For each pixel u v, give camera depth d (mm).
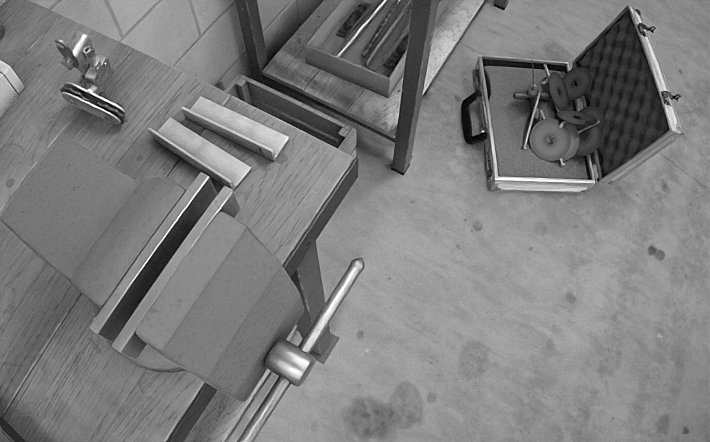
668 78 1752
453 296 1438
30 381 479
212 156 574
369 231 1517
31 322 504
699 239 1490
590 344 1372
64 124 604
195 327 325
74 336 500
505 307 1423
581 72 1601
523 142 1573
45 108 616
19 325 503
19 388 476
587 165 1533
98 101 575
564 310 1414
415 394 1334
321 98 1483
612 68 1476
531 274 1459
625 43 1417
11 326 502
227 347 350
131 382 482
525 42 1801
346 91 1492
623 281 1443
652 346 1360
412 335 1397
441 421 1304
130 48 650
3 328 501
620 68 1439
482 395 1328
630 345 1365
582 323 1397
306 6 1718
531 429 1286
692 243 1485
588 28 1840
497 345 1381
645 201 1546
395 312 1423
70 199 426
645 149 1309
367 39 1558
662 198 1550
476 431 1290
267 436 1293
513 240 1501
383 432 1296
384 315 1420
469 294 1440
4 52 662
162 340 310
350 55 1533
